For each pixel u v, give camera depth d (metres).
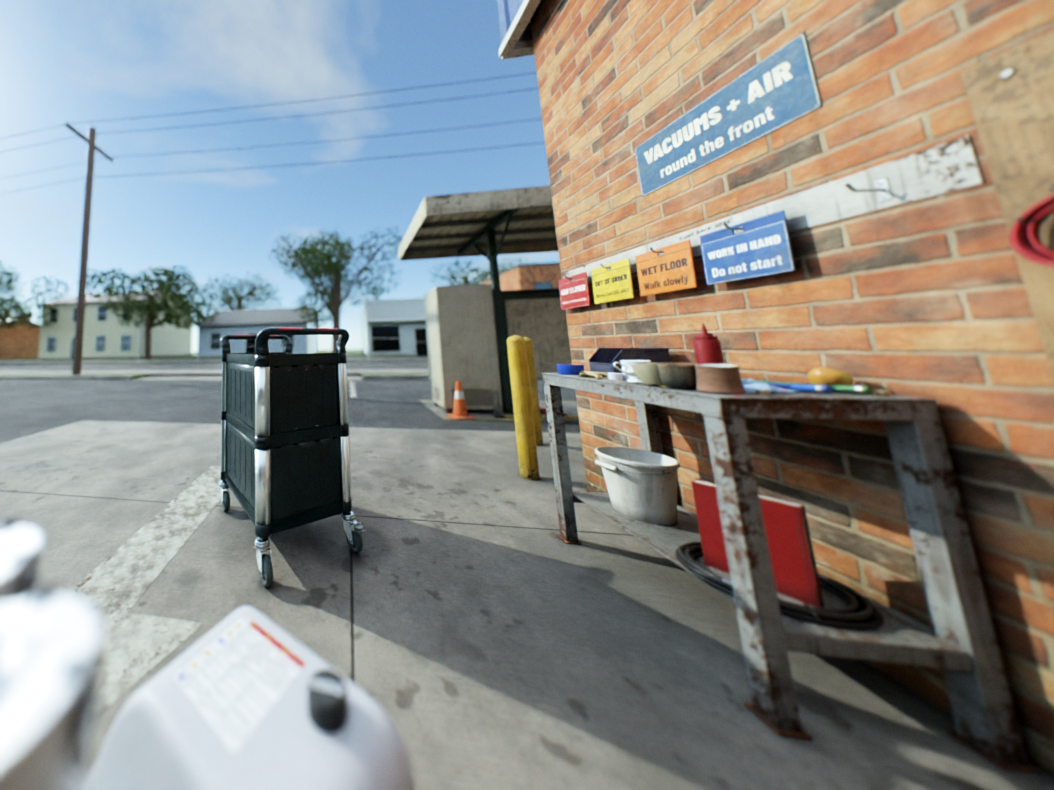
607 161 1.751
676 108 1.383
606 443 1.830
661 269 1.431
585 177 1.913
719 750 0.732
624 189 1.652
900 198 0.835
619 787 0.674
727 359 1.231
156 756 0.479
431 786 0.680
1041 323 0.664
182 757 0.462
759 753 0.725
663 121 1.441
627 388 1.143
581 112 1.926
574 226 2.019
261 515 1.320
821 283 0.981
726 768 0.701
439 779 0.691
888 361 0.865
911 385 0.831
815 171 0.985
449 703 0.837
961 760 0.708
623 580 1.257
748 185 1.148
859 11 0.891
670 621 1.070
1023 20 0.679
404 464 2.518
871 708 0.810
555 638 1.016
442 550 1.459
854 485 0.931
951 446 0.778
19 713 0.205
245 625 0.672
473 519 1.712
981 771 0.689
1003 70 0.693
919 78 0.803
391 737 0.489
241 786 0.426
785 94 1.042
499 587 1.232
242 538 1.576
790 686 0.770
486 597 1.184
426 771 0.704
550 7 2.168
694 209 1.327
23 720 0.201
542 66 2.276
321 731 0.484
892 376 0.859
